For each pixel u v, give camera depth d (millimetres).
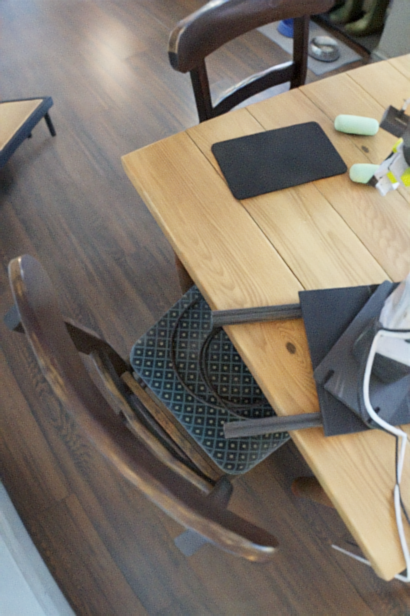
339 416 583
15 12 2328
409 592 1113
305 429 602
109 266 1566
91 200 1688
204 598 1126
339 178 785
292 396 621
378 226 742
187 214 749
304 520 1218
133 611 1108
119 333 1462
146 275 1551
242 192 764
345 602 1112
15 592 929
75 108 1912
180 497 442
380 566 521
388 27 1796
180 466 679
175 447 1094
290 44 2122
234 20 867
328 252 719
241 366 910
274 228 738
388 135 836
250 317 649
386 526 543
